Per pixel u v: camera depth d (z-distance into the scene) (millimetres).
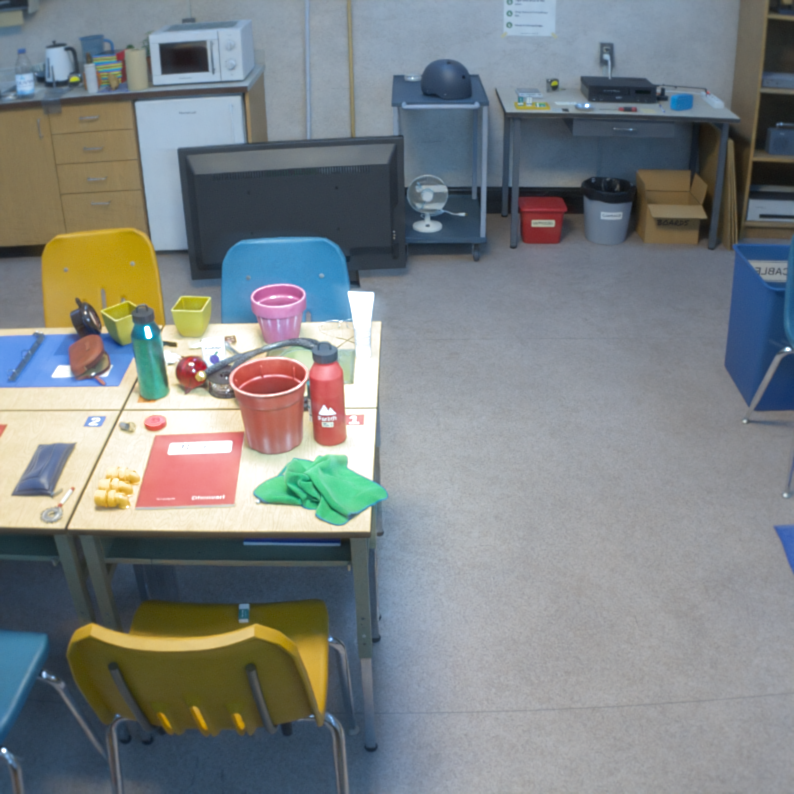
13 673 1728
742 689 2233
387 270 4609
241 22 4514
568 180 5234
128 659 1409
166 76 4408
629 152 5145
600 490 3004
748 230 4979
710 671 2296
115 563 1940
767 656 2327
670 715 2176
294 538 1910
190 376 2168
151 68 4730
